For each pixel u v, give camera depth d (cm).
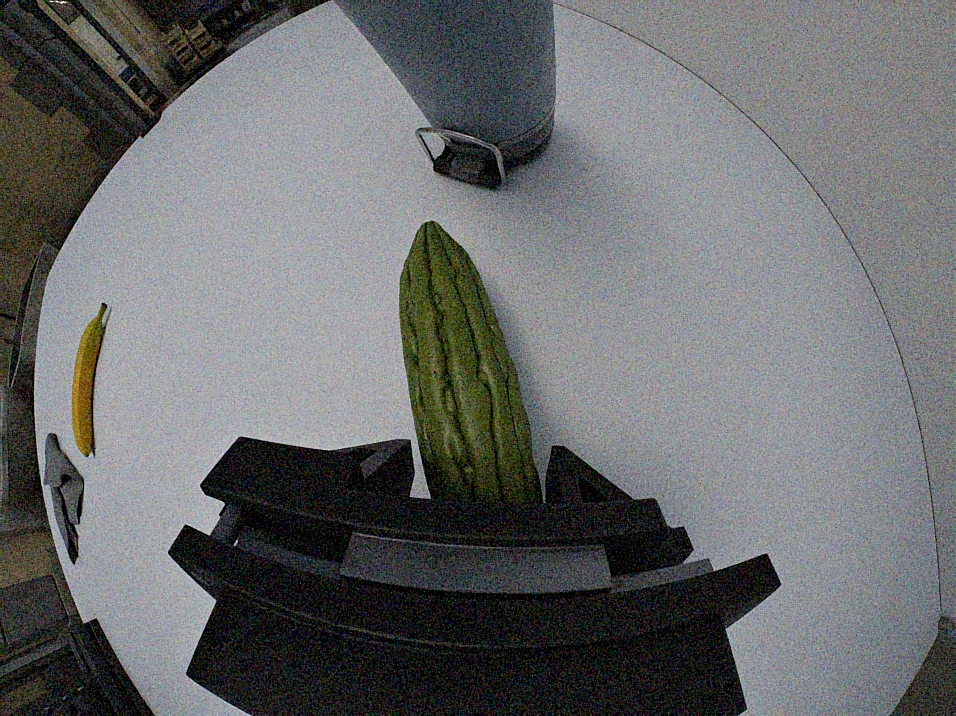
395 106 21.2
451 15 5.7
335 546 5.0
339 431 16.6
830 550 12.4
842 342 15.6
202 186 21.7
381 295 17.8
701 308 16.8
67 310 22.4
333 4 33.0
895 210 9.3
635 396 16.1
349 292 18.0
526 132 14.6
